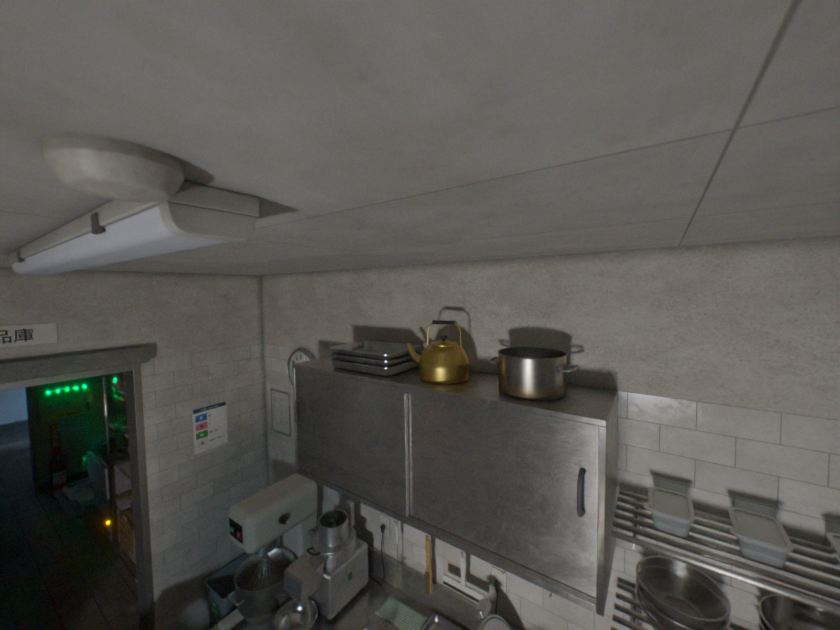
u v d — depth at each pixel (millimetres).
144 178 321
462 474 1311
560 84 229
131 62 201
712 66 212
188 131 287
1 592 2896
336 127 284
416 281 1792
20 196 467
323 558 1776
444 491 1362
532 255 1385
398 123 279
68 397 4434
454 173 400
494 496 1240
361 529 2124
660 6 166
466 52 197
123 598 2822
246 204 469
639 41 190
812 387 1004
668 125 289
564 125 286
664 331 1199
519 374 1197
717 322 1118
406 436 1438
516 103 251
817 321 992
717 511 1142
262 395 2647
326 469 1739
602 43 191
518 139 312
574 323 1365
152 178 326
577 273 1349
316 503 2196
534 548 1165
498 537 1239
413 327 1818
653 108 261
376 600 1878
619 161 370
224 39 184
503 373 1255
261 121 272
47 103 243
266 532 1910
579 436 1065
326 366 1783
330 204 533
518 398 1206
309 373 1774
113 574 3066
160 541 2117
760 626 996
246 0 160
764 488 1074
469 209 580
